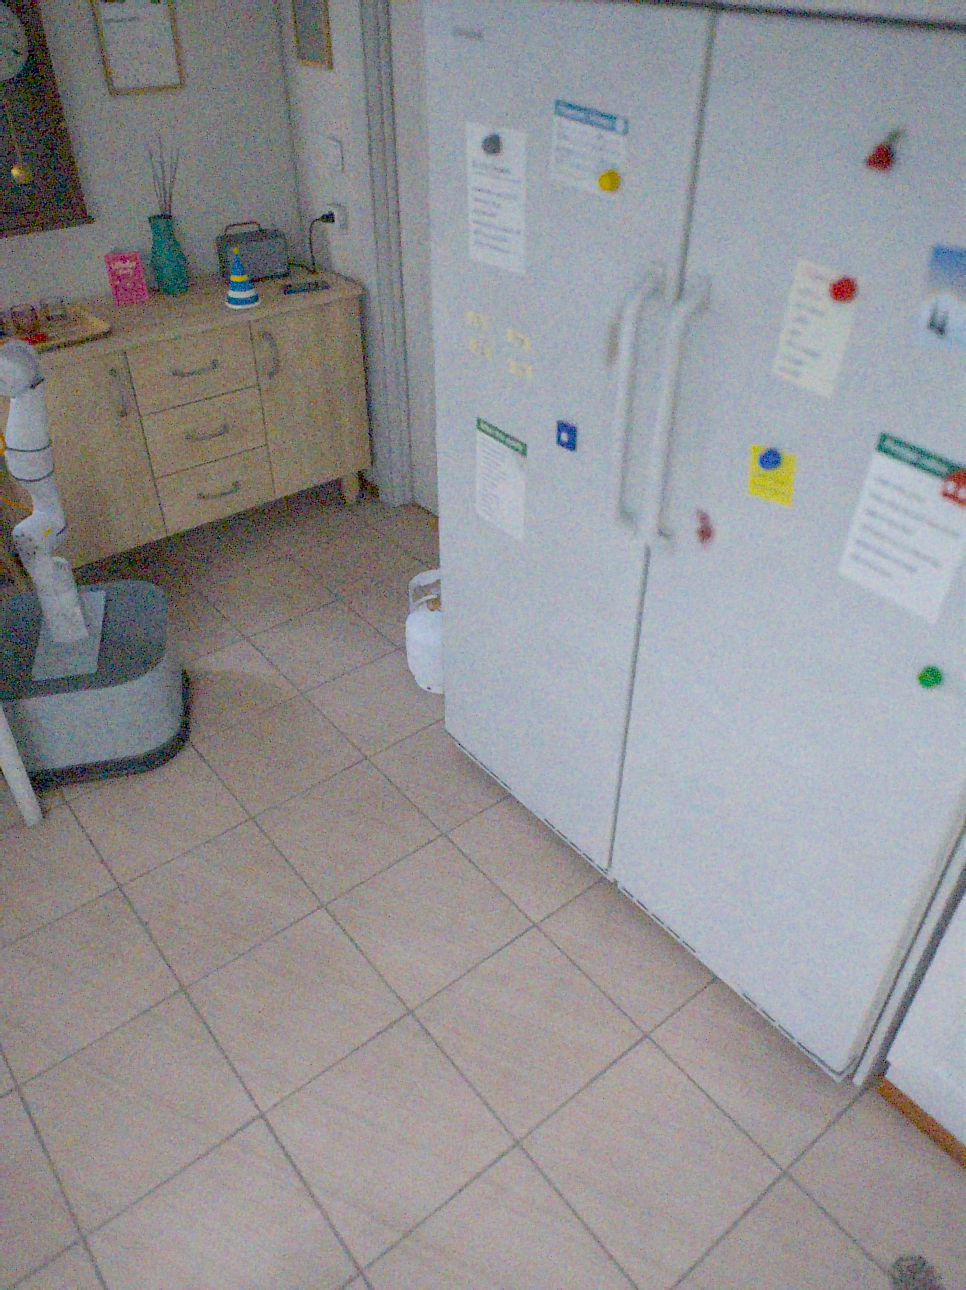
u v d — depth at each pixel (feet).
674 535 5.079
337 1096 5.989
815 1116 5.900
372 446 11.669
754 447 4.442
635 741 6.063
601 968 6.717
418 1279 5.195
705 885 6.068
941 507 3.829
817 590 4.477
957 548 3.843
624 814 6.483
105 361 8.962
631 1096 5.994
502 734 7.388
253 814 7.841
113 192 9.591
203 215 10.250
